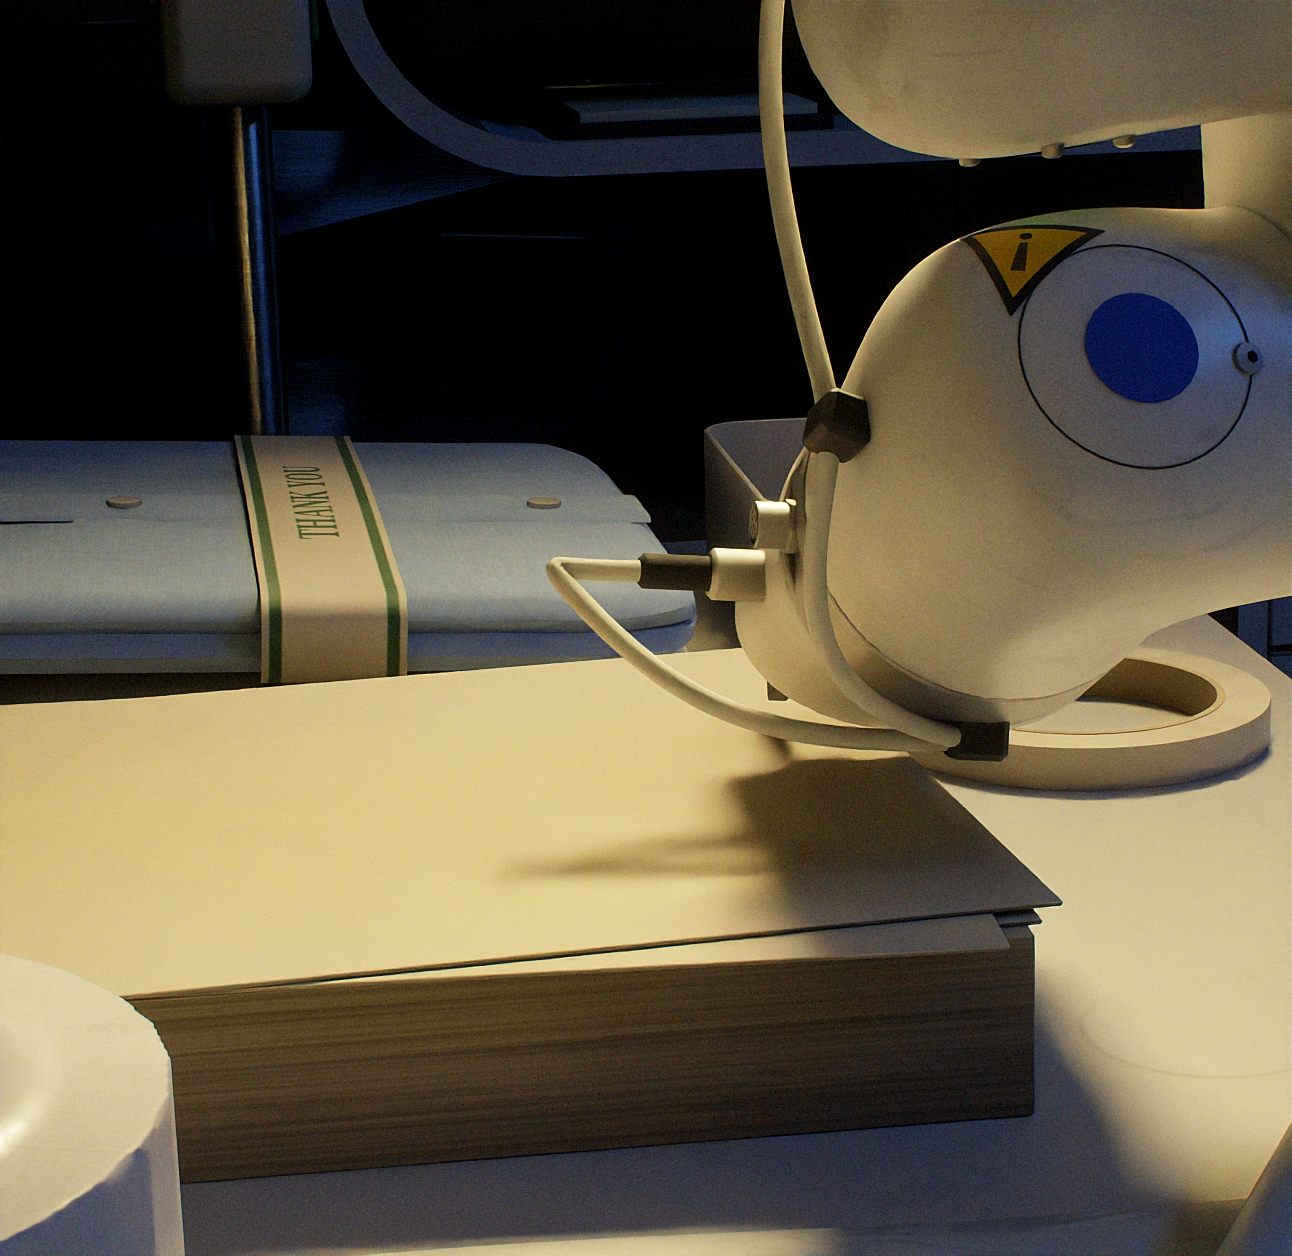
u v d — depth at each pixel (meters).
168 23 1.281
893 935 0.557
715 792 0.641
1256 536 0.533
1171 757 0.767
